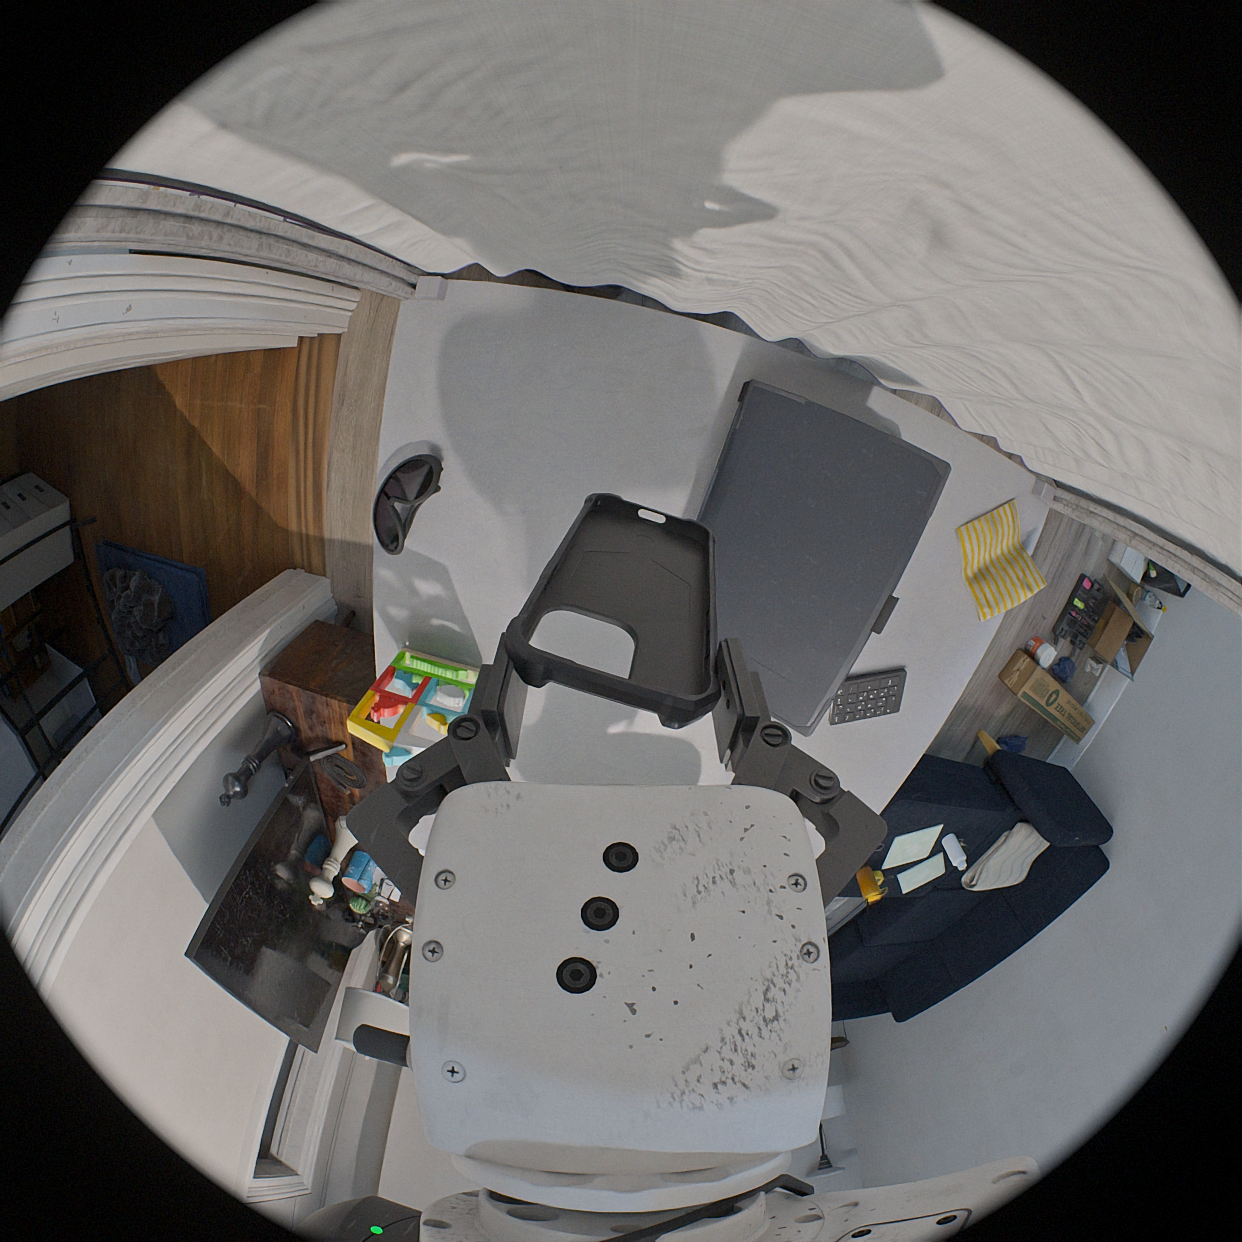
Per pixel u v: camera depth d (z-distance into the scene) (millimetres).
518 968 77
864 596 449
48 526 1040
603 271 388
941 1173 840
